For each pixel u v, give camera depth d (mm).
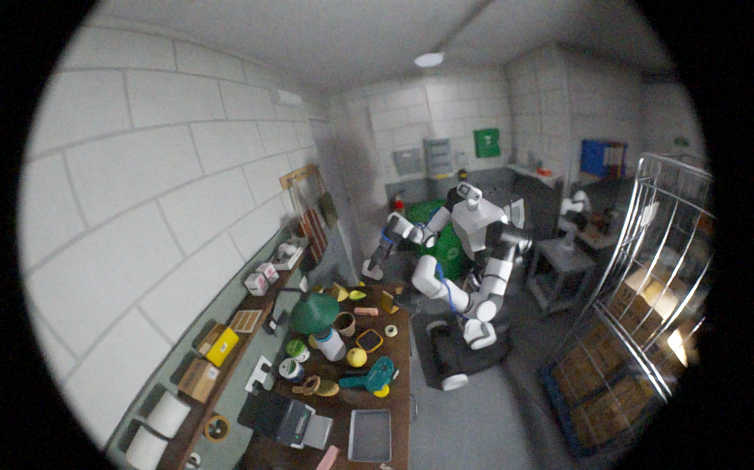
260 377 610
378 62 1440
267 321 738
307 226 1231
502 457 531
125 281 270
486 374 1119
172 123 433
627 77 600
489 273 603
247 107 824
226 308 579
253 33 594
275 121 1085
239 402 472
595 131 1012
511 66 1459
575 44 685
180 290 436
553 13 445
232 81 701
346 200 2569
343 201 2434
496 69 1622
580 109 978
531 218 1938
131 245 304
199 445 244
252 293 686
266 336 738
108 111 205
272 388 651
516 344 1232
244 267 718
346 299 1129
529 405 759
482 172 2228
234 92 722
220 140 662
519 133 1825
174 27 303
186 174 506
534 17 553
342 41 947
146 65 277
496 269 583
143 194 350
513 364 1094
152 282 350
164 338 336
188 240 499
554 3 360
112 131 232
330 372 713
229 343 456
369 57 1295
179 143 471
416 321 1813
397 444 402
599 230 1076
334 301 672
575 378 563
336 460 370
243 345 471
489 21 725
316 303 617
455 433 802
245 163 819
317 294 662
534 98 1349
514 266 872
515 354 1160
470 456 622
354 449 402
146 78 294
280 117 1140
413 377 1294
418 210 2174
